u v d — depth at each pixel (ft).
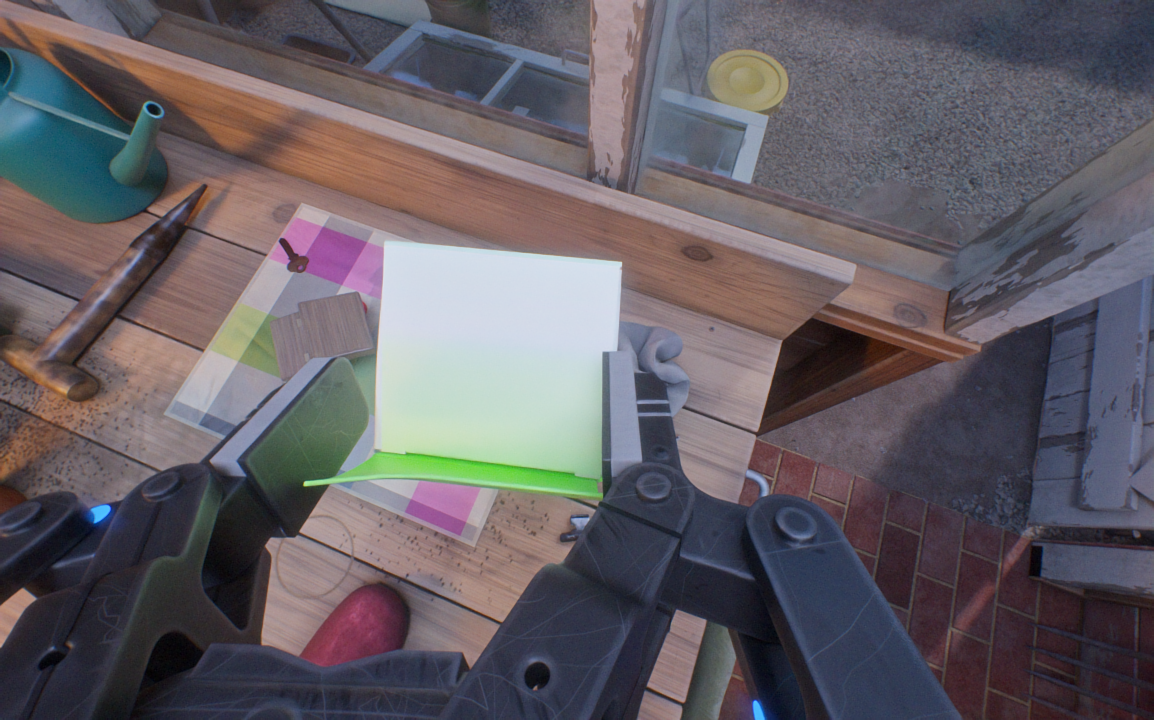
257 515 0.275
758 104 4.606
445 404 0.405
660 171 1.606
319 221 1.742
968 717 3.720
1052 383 4.419
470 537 1.398
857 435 4.421
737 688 3.805
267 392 1.545
